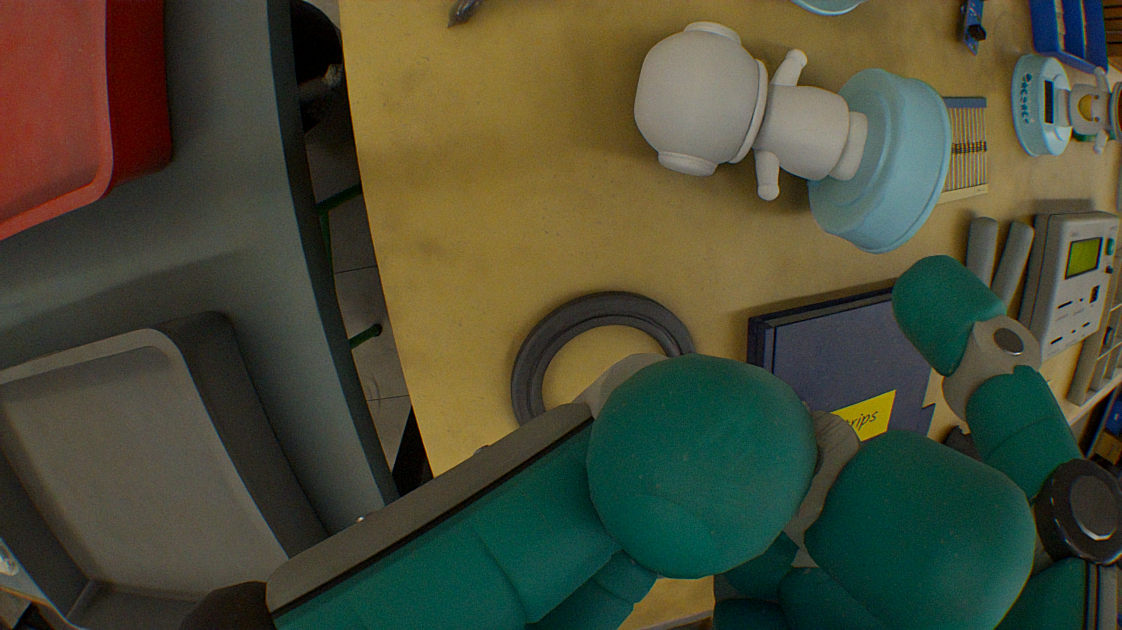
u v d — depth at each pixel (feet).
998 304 0.199
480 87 0.509
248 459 0.631
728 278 0.639
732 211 0.605
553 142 0.544
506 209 0.564
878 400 0.705
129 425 0.701
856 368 0.670
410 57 0.483
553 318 0.600
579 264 0.601
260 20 0.529
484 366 0.632
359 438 0.792
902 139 0.371
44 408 0.649
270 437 0.725
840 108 0.411
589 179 0.565
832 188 0.504
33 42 0.407
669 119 0.431
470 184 0.547
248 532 0.826
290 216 0.643
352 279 3.118
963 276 0.220
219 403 0.587
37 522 0.694
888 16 0.526
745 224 0.614
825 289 0.671
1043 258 0.678
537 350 0.610
